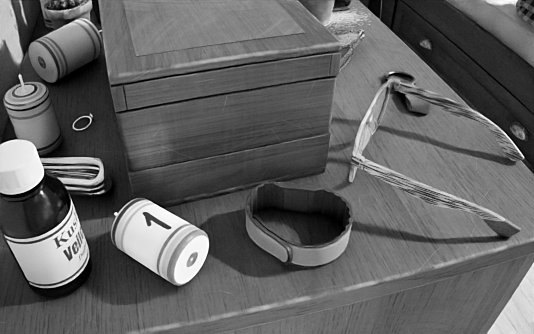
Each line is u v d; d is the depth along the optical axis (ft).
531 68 5.173
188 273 1.029
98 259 1.093
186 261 1.001
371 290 1.077
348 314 1.205
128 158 1.091
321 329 1.220
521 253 1.181
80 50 1.672
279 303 1.018
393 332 1.356
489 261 1.154
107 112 1.546
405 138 1.469
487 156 1.411
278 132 1.188
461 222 1.202
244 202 1.247
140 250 1.002
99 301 1.006
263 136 1.181
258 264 1.095
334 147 1.428
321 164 1.312
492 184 1.315
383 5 8.361
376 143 1.447
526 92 5.307
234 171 1.223
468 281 1.278
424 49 7.340
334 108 1.585
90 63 1.797
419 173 1.346
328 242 1.048
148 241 0.992
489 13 5.818
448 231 1.179
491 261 1.157
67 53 1.628
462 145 1.450
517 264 1.305
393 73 1.752
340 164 1.369
